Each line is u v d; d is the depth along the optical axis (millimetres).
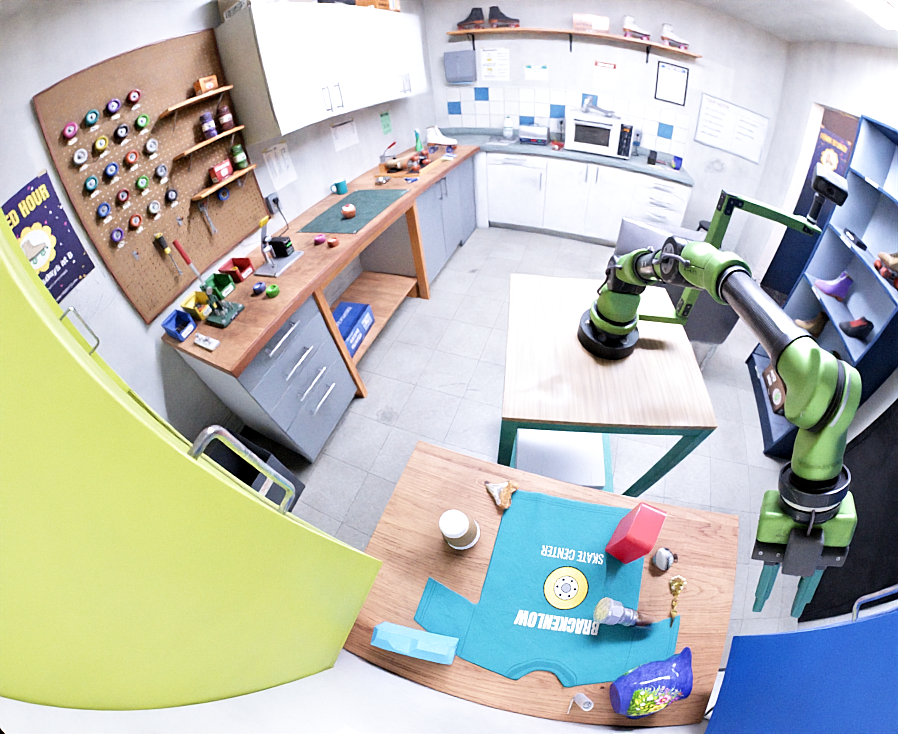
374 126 2100
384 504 1512
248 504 178
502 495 592
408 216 1983
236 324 1093
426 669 398
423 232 2169
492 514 586
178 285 1136
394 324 2358
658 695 251
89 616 56
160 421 618
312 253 1379
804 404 139
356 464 1664
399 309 2465
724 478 1367
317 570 269
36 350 51
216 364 960
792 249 2009
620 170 2251
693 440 696
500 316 2327
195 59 703
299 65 1003
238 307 1133
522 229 3148
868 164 497
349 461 1677
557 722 302
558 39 1865
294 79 1025
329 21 981
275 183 1503
